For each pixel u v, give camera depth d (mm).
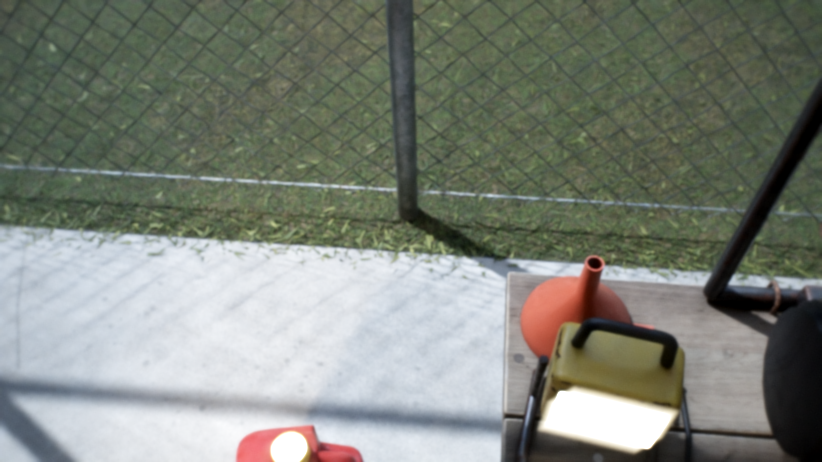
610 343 668
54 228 1495
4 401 1270
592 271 750
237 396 1269
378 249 1454
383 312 1366
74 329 1354
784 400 689
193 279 1417
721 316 861
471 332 1337
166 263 1441
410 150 1333
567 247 1449
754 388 806
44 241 1478
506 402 801
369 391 1271
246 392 1273
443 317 1357
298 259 1441
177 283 1412
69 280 1420
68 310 1379
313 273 1421
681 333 848
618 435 688
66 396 1274
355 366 1300
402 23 1106
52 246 1470
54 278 1423
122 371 1301
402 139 1307
